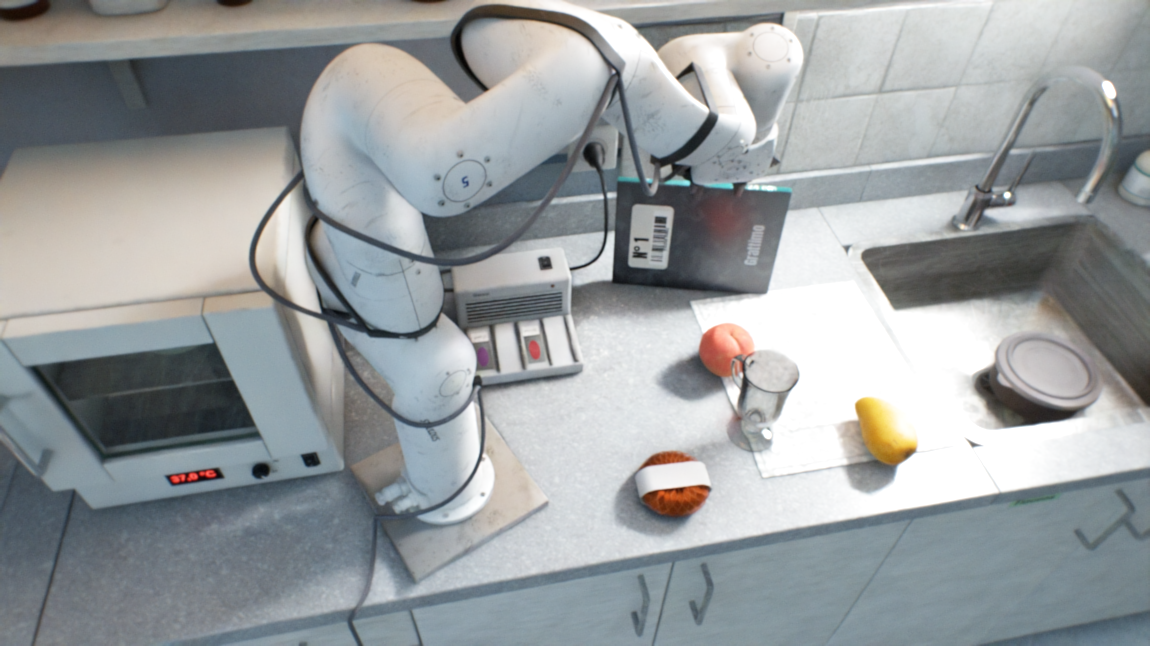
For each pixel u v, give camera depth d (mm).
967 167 1494
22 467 1068
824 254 1404
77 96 1079
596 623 1193
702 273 1302
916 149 1448
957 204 1512
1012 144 1330
